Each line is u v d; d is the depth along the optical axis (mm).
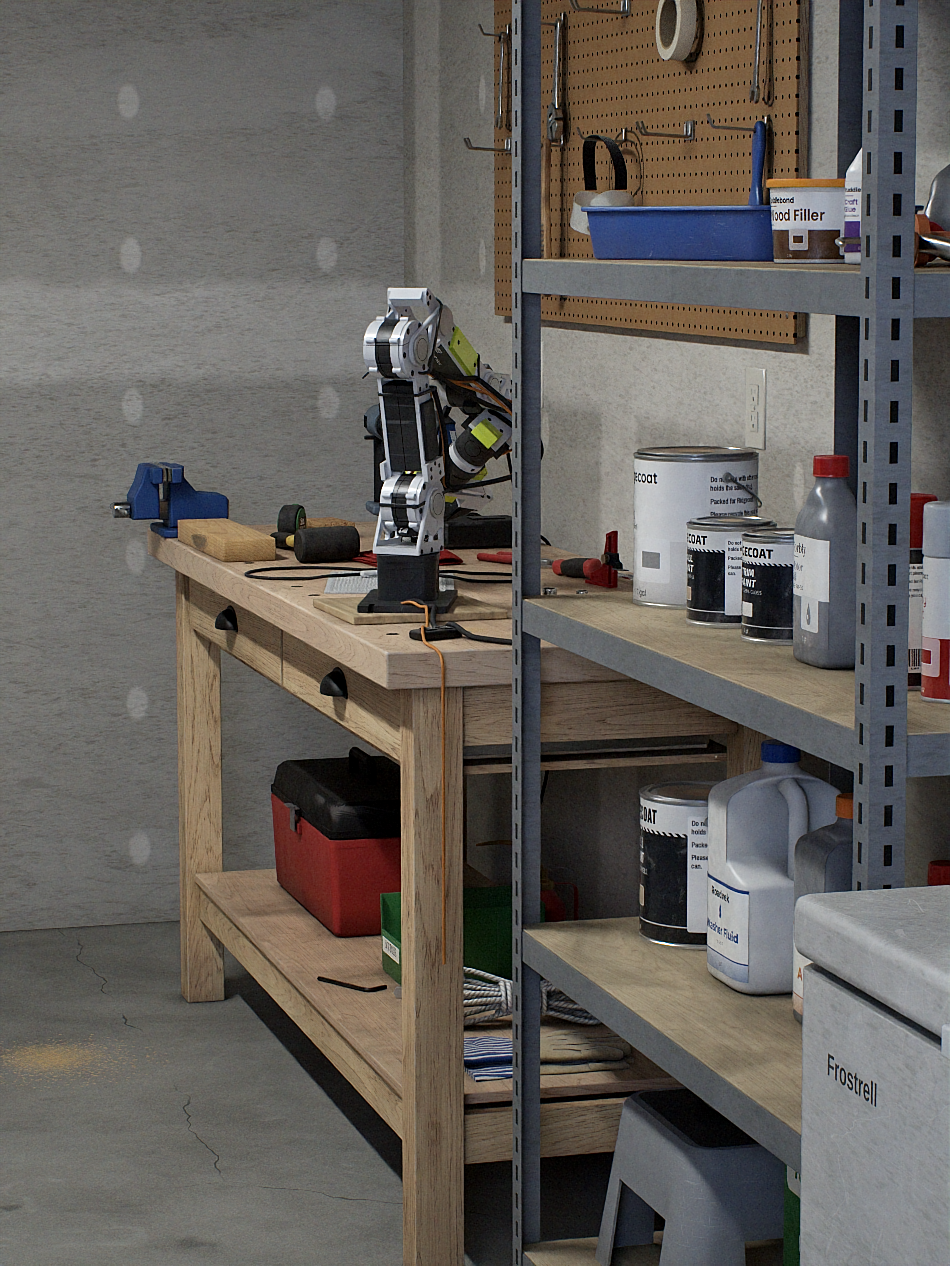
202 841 5902
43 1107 5237
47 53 6345
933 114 4026
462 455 4776
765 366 4624
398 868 5368
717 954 3837
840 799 3557
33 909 6549
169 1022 5791
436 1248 4349
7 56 6324
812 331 4444
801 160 4433
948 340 4007
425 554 4578
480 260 6044
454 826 4282
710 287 3364
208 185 6465
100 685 6530
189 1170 4887
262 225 6505
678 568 3953
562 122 5397
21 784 6510
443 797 4205
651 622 3833
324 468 6602
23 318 6396
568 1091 4450
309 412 6579
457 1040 4320
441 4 6243
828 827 3576
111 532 6497
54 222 6389
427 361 4553
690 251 3791
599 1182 4822
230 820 6640
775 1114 3276
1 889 6526
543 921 5049
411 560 4558
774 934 3764
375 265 6579
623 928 4137
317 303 6556
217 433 6532
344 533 5290
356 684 4596
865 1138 2697
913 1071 2593
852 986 2757
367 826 5346
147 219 6440
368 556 5285
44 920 6558
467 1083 4459
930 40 4027
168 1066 5489
